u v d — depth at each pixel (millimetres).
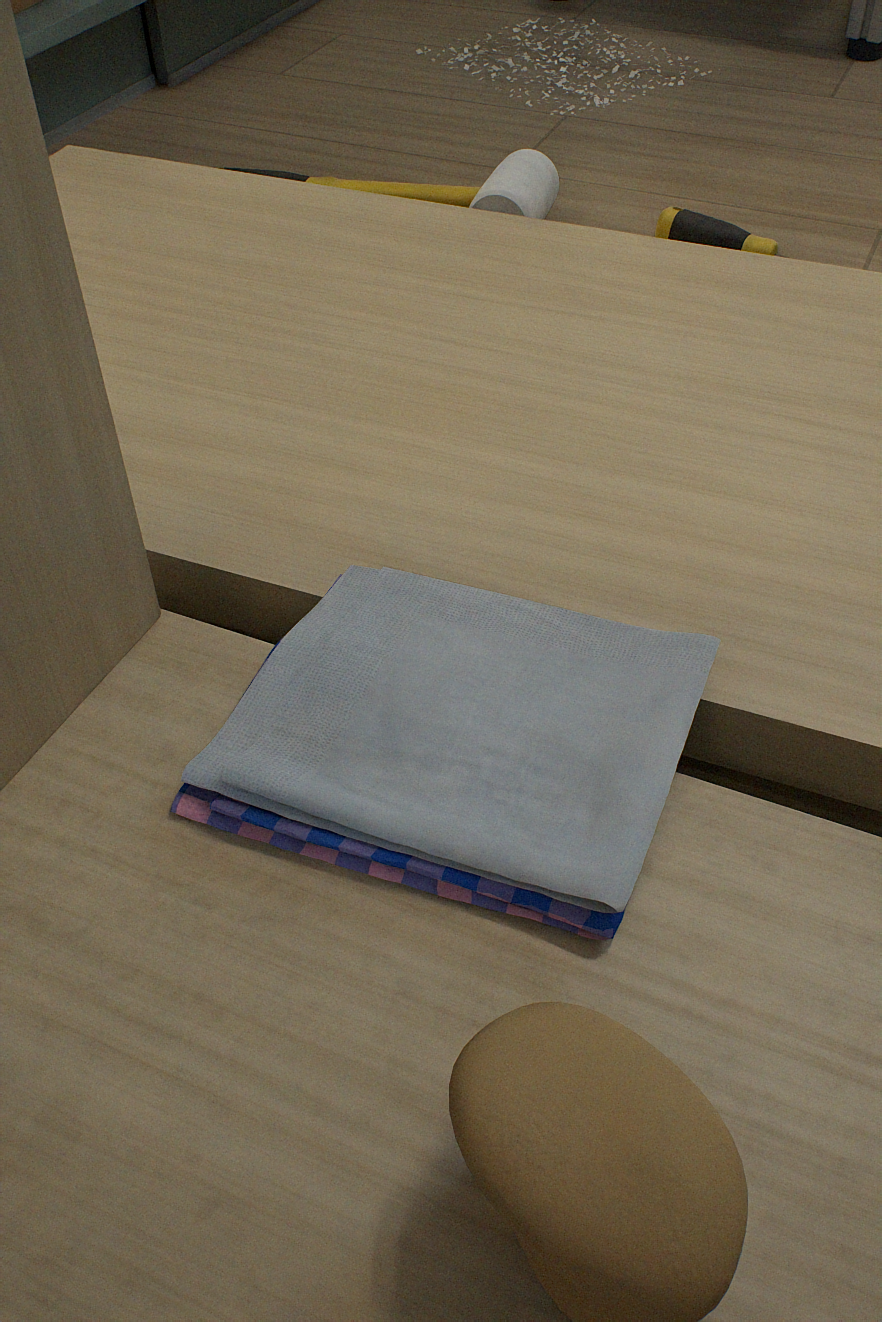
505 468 560
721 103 1226
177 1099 328
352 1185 310
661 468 557
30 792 408
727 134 1166
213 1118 324
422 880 376
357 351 640
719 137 1160
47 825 398
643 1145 265
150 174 817
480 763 402
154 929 368
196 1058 337
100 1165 315
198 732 427
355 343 646
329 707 422
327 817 380
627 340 643
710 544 516
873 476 550
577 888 356
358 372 624
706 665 442
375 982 353
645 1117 269
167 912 372
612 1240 255
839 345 635
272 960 359
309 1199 308
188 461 569
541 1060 283
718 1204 262
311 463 566
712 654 448
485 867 365
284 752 406
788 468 555
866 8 1280
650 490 545
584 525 527
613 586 497
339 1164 314
